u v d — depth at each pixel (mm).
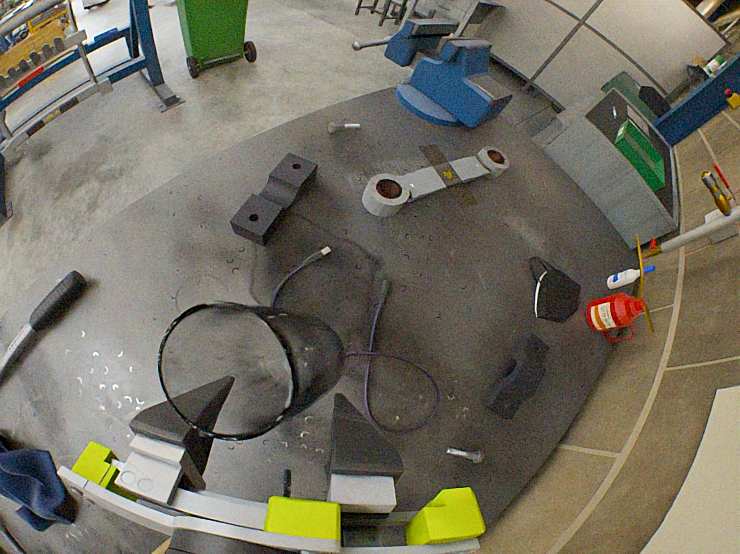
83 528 145
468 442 367
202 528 51
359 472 89
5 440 150
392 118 564
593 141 647
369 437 111
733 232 366
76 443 219
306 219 434
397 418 360
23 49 812
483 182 557
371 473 90
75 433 225
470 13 1823
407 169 518
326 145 495
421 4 2422
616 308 437
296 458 310
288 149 473
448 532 66
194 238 380
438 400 378
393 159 519
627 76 1410
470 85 484
